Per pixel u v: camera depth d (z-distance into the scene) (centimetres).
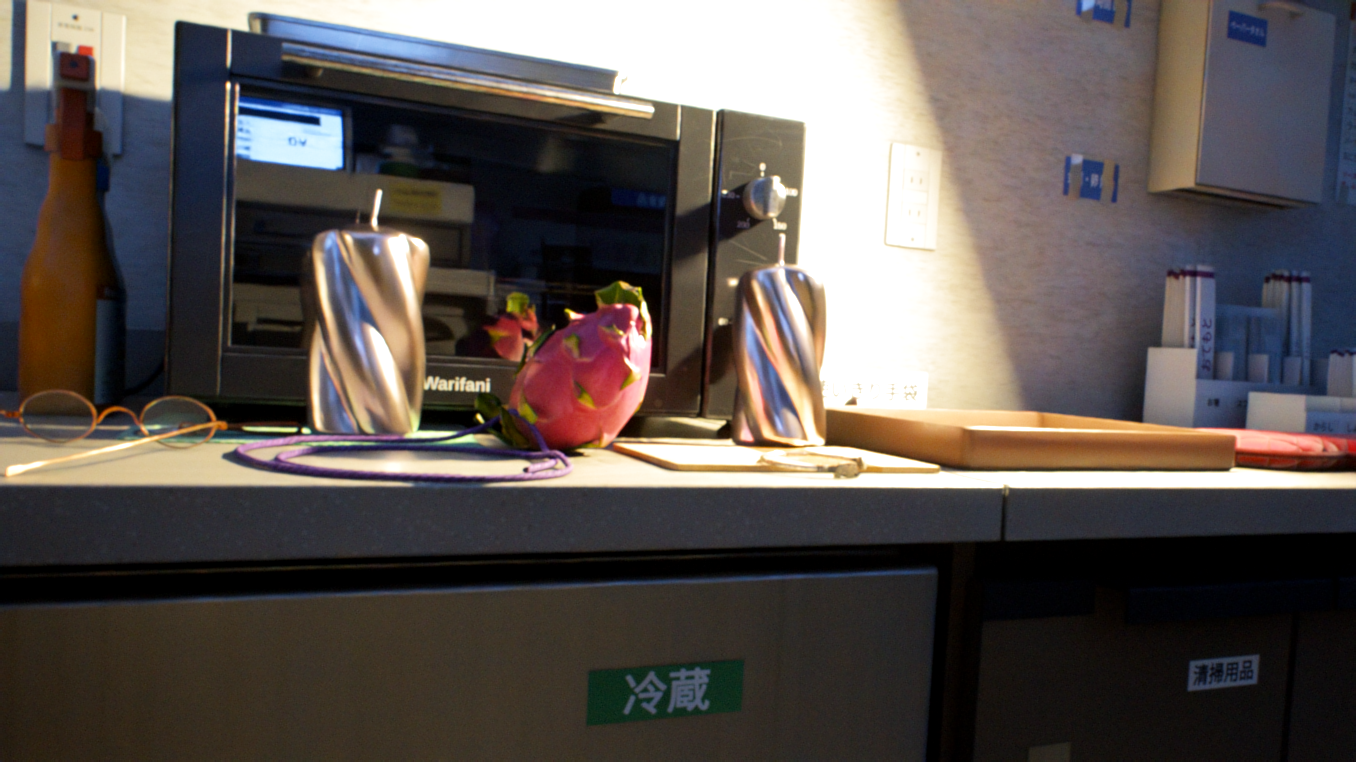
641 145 97.6
